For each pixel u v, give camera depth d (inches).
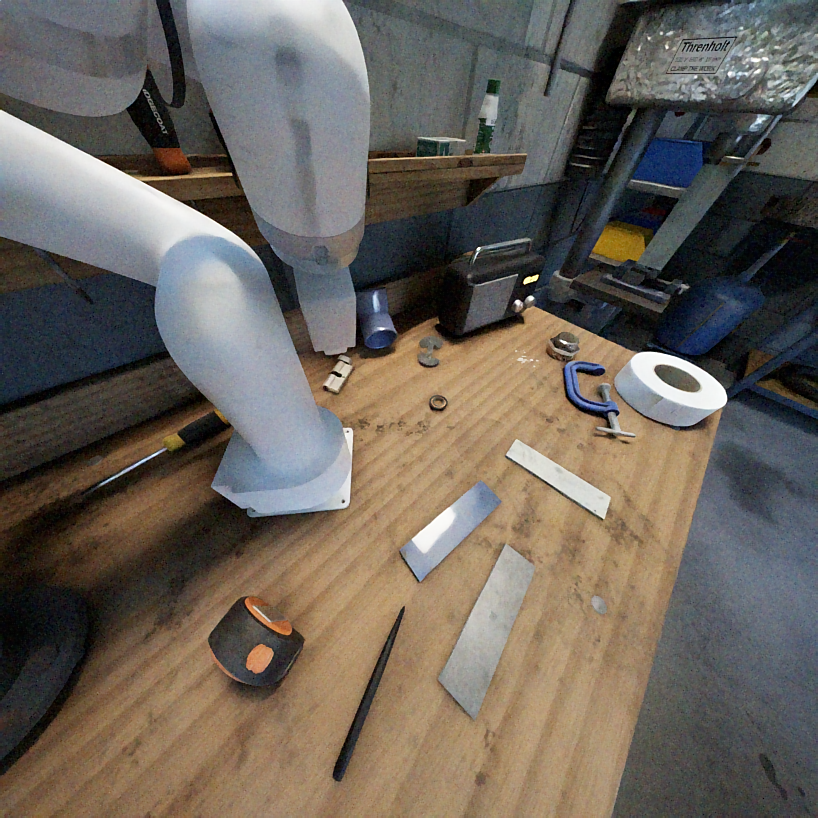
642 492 15.09
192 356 6.35
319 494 12.62
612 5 23.54
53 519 12.31
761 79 20.26
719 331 71.12
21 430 12.67
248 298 6.68
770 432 65.80
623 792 28.77
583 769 8.48
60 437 13.85
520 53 20.23
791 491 54.99
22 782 7.70
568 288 39.43
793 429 66.98
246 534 12.40
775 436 65.00
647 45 23.45
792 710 33.74
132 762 8.04
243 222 13.99
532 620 10.93
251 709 8.88
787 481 56.56
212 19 3.61
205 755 8.21
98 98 3.74
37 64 3.23
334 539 12.49
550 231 41.65
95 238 7.49
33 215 6.75
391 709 9.07
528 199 32.27
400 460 15.50
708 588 42.26
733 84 20.88
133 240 7.81
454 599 11.23
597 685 9.77
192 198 10.63
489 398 19.35
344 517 13.18
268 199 5.63
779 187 62.72
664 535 13.56
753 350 76.56
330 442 12.63
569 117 28.54
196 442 15.46
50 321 11.98
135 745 8.25
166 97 10.64
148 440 15.35
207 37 3.72
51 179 6.57
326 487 12.63
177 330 6.03
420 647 10.17
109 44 3.41
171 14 3.66
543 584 11.80
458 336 24.05
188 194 10.49
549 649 10.36
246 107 4.20
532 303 25.23
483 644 10.16
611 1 23.21
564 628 10.82
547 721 9.11
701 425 18.87
